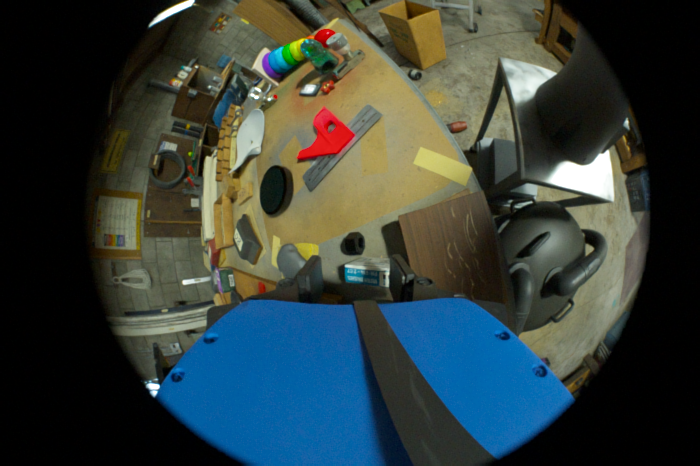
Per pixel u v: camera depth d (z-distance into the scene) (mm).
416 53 912
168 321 491
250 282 329
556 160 202
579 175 167
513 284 318
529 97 222
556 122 169
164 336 381
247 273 357
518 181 274
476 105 910
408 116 207
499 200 684
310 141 281
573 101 98
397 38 928
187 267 962
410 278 90
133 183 505
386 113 221
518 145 264
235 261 407
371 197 224
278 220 306
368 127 224
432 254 153
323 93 279
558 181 202
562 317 204
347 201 240
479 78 880
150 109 595
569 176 185
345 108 253
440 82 1021
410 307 52
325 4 1390
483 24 761
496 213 858
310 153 263
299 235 278
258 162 359
